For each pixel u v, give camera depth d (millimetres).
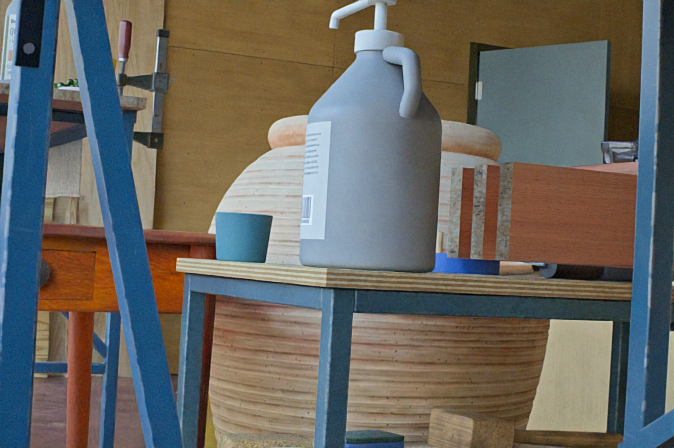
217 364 1971
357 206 1242
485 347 1861
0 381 907
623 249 1396
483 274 1544
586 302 1318
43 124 926
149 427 959
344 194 1247
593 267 1656
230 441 1537
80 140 3425
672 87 1194
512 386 1916
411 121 1255
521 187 1336
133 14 6738
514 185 1332
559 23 8040
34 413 4892
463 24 7715
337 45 7327
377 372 1816
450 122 1969
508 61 7572
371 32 1300
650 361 1174
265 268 1321
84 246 1613
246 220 1536
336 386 1186
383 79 1276
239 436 1568
